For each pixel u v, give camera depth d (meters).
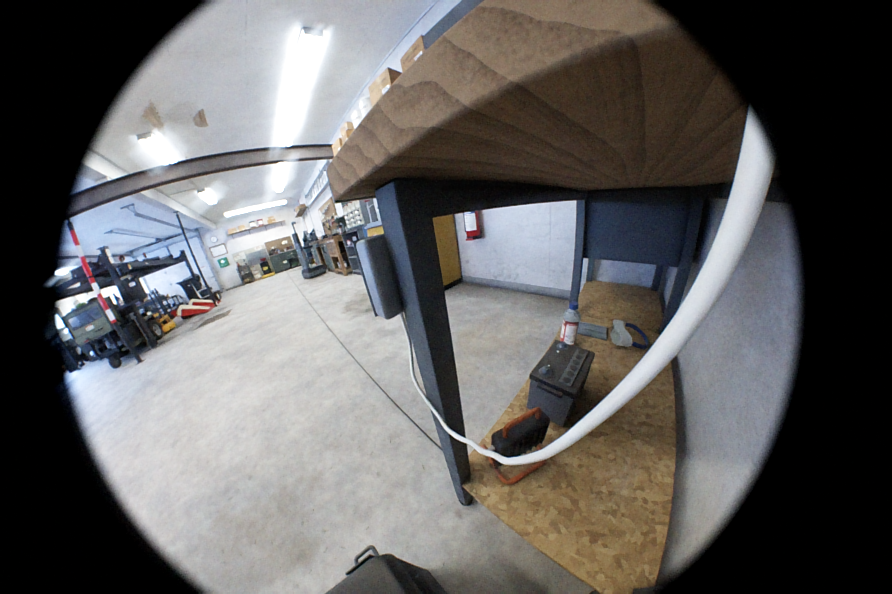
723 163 0.110
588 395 0.541
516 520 0.310
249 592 0.247
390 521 0.478
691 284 0.564
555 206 1.356
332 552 0.392
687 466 0.273
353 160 0.136
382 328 1.697
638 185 0.480
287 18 0.930
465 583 0.309
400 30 1.400
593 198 0.730
